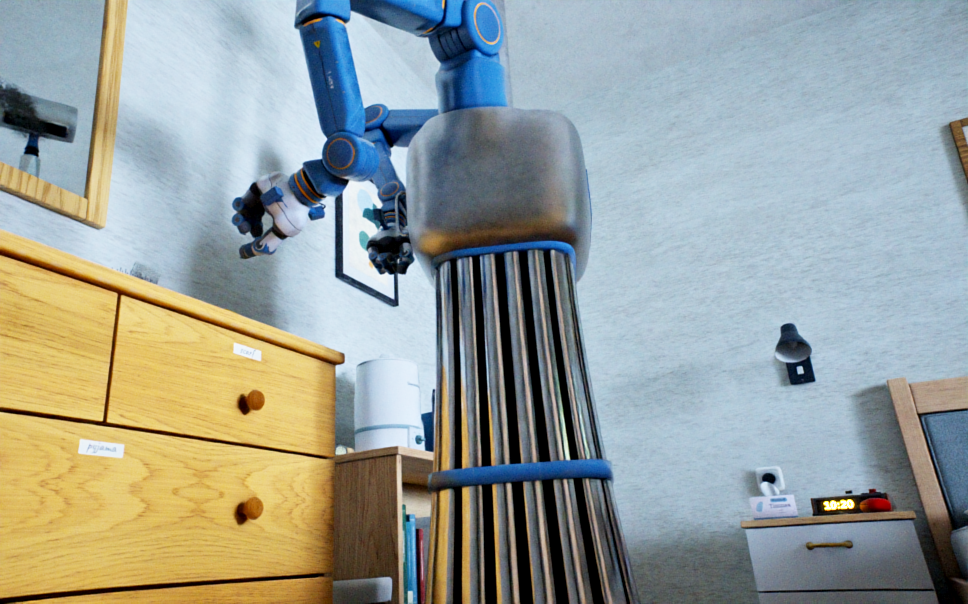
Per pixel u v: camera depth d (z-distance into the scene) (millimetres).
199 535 1079
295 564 1243
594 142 3288
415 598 1811
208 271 1821
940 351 2487
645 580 2679
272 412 1265
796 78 2965
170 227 1743
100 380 987
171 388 1086
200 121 1912
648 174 3127
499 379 1249
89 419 963
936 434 2375
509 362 1281
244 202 1192
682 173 3060
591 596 1107
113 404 997
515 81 3253
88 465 948
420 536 1872
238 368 1215
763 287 2787
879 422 2502
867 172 2746
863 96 2832
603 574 1122
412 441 1998
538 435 1228
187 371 1119
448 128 1376
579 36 3014
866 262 2659
